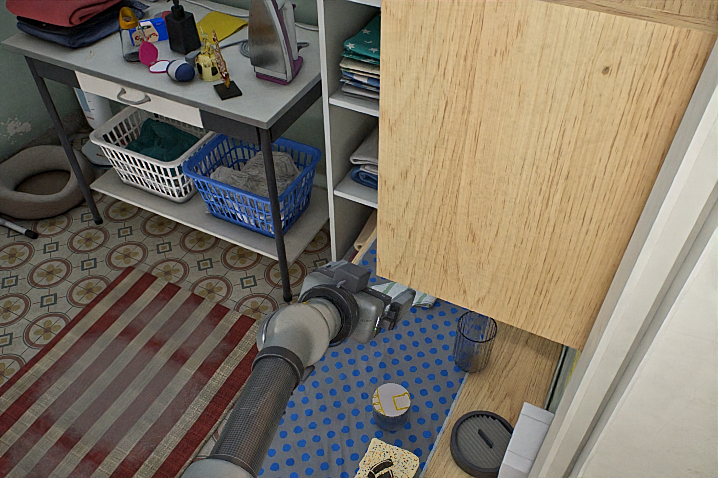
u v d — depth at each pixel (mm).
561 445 319
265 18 1609
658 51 356
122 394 1948
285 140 2243
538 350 1103
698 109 200
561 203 456
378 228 568
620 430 260
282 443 979
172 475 1756
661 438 251
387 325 718
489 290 553
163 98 1801
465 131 454
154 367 2018
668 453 255
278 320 583
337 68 1728
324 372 1072
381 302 694
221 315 2164
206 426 1863
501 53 402
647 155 401
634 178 416
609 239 457
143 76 1786
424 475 941
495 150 453
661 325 215
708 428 235
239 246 2418
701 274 192
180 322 2148
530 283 524
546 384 1053
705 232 195
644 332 246
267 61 1707
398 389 990
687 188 195
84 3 1852
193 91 1726
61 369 2015
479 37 402
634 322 242
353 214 2217
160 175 2232
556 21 372
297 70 1781
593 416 291
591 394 282
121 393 1950
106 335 2111
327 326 608
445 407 1022
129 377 1992
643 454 263
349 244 2281
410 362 1085
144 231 2481
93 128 2724
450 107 447
